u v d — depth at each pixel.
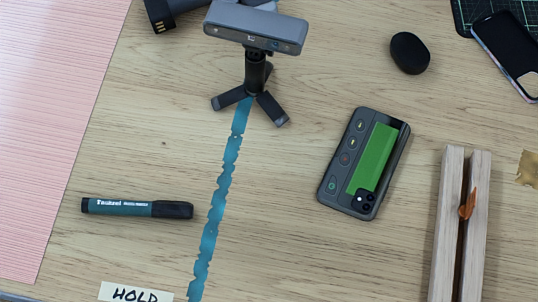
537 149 1.026
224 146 1.018
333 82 1.069
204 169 1.001
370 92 1.063
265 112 1.044
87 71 1.068
